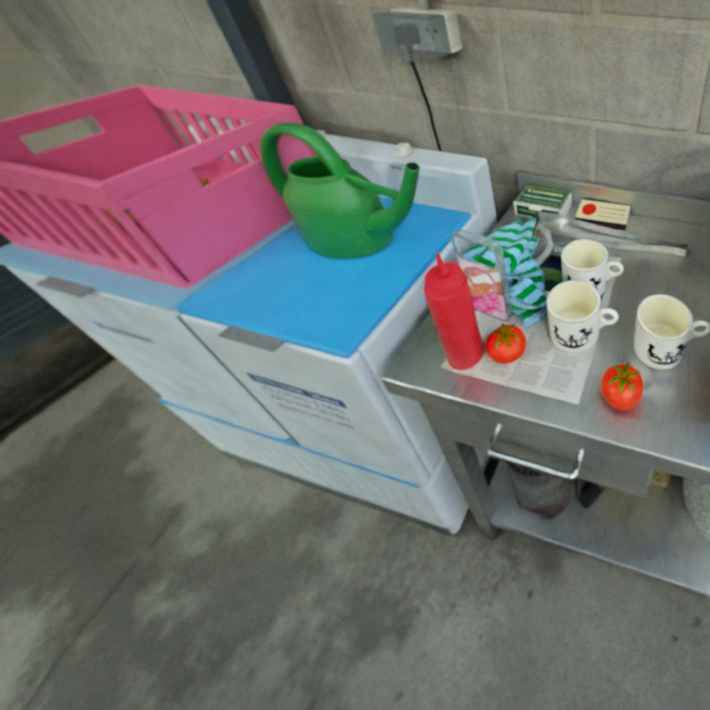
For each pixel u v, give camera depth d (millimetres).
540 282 688
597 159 851
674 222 859
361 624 888
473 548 1003
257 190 699
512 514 951
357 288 632
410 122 918
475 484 803
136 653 844
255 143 684
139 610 897
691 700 813
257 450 987
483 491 855
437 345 590
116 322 686
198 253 626
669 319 608
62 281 631
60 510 1043
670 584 872
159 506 1056
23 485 1086
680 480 1021
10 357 1166
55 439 1183
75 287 622
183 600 912
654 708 804
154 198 562
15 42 1086
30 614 887
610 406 521
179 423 1231
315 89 932
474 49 776
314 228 644
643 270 734
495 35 749
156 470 1124
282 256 687
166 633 869
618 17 677
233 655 846
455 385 539
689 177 821
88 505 1053
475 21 743
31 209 591
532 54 753
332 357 549
